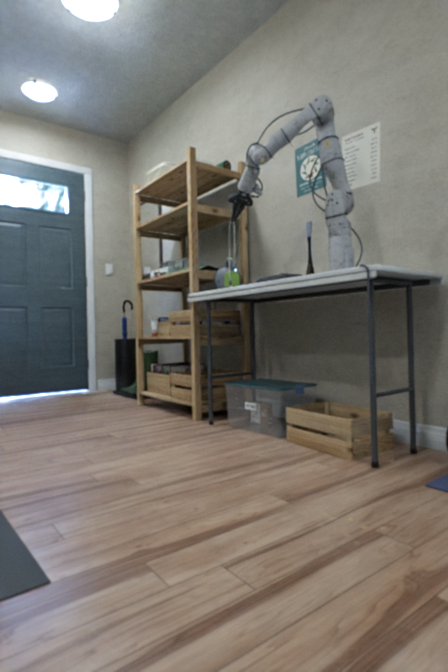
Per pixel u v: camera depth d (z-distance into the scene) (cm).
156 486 143.5
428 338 182.7
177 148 346.6
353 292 203.1
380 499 128.2
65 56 289.2
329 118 180.0
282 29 249.6
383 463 162.4
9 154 357.0
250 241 275.4
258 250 269.4
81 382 391.1
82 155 395.7
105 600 82.5
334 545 101.5
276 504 126.3
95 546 103.7
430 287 181.7
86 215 396.0
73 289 388.4
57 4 243.7
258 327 270.4
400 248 192.4
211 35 272.1
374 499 128.3
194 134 326.2
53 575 91.5
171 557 97.7
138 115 369.3
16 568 93.7
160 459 174.3
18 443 206.1
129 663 66.5
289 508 123.2
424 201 183.2
